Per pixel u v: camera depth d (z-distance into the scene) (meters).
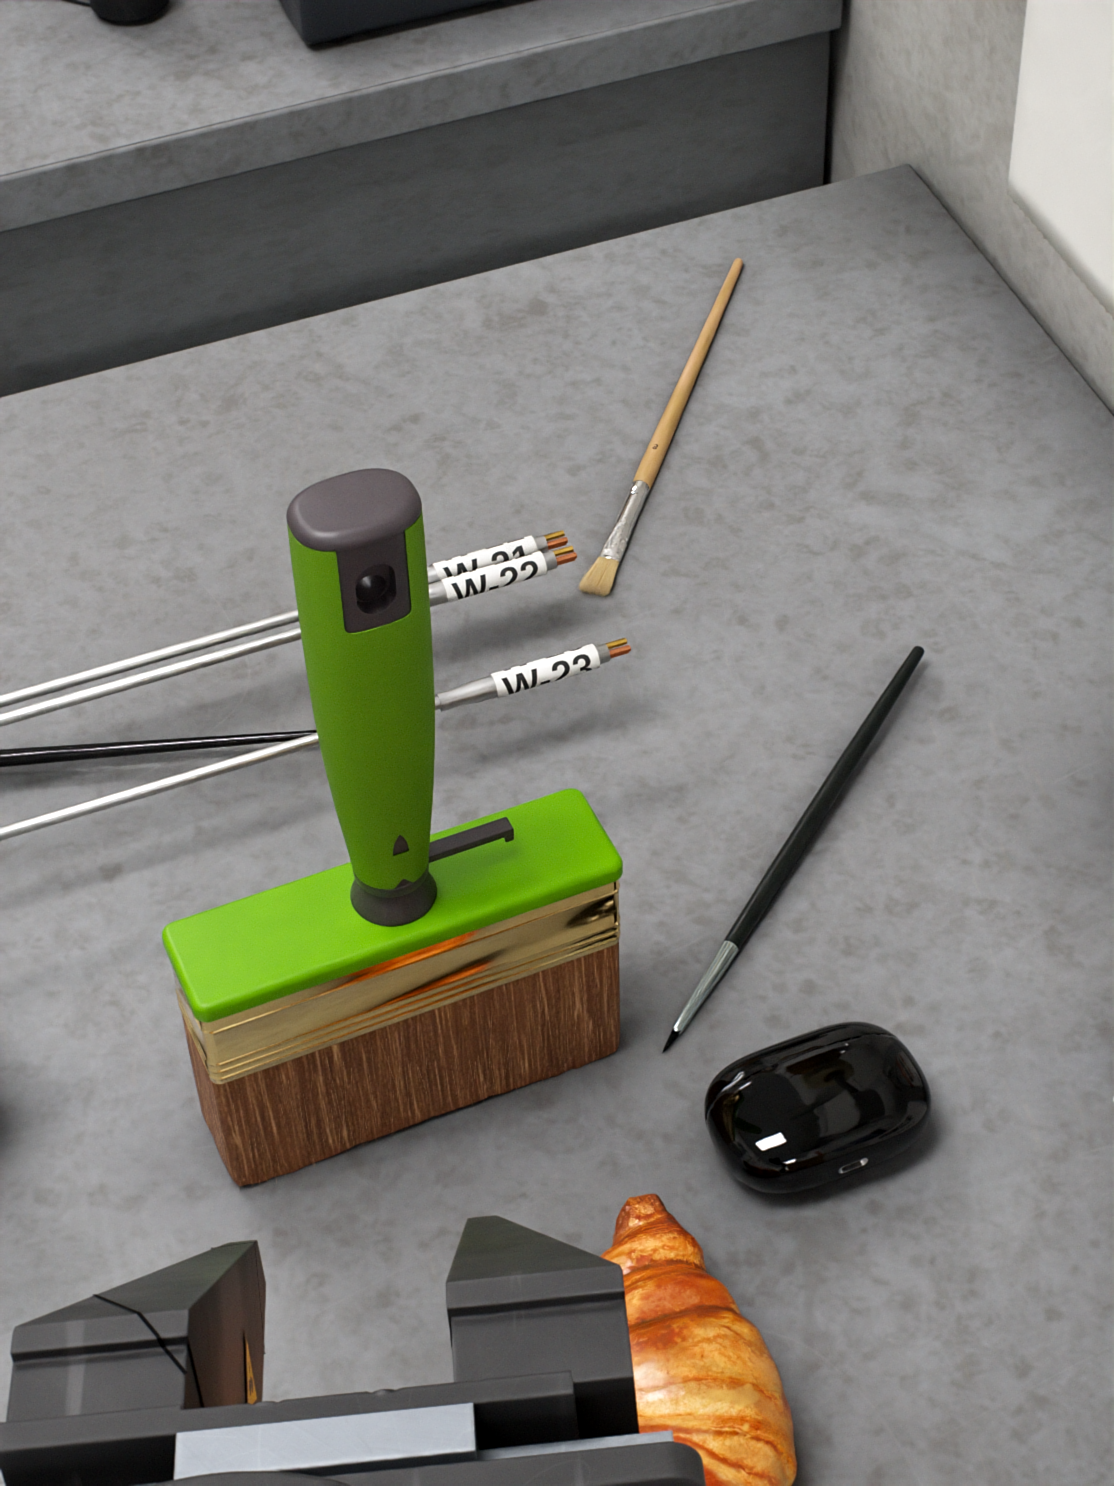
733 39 1.132
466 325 1.064
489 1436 0.387
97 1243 0.791
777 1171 0.780
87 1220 0.796
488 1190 0.800
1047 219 0.694
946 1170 0.800
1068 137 0.671
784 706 0.925
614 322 1.063
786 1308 0.771
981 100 1.057
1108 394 1.027
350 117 1.090
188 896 0.876
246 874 0.882
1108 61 0.642
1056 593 0.958
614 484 1.001
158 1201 0.800
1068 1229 0.786
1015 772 0.903
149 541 0.987
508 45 1.102
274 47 1.105
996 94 1.043
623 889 0.874
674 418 1.018
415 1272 0.782
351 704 0.693
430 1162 0.806
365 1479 0.373
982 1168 0.800
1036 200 0.696
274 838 0.892
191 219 1.108
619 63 1.119
